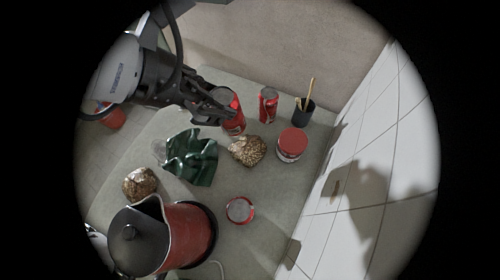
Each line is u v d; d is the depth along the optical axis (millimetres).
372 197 170
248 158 474
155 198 265
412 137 140
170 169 469
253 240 424
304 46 435
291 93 618
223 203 459
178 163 439
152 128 552
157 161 506
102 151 1509
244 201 347
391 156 166
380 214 144
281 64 525
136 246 217
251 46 514
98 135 1582
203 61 679
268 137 537
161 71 161
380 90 269
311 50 436
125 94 146
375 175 184
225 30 498
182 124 557
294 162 505
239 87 618
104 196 461
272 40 463
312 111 508
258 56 538
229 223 439
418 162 120
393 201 134
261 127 552
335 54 412
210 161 500
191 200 440
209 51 613
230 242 422
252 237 426
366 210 170
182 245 265
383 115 224
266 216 446
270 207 455
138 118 1651
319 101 586
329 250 207
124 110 1698
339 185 283
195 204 441
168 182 481
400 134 164
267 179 485
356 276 132
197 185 466
